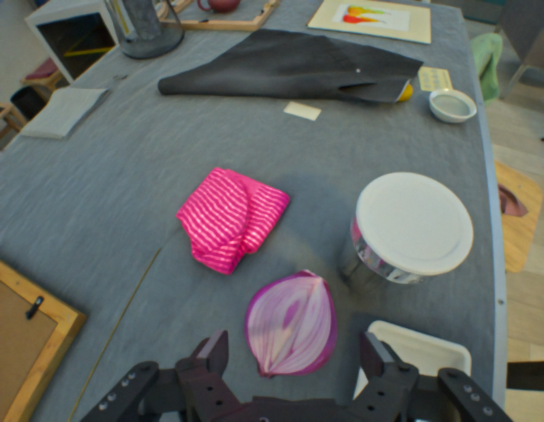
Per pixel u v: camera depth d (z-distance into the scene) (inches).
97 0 36.17
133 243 10.86
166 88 15.66
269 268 9.77
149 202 11.90
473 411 2.79
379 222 6.22
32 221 12.05
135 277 10.06
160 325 9.03
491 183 10.75
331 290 9.13
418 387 3.71
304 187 11.51
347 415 2.66
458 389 3.27
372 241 5.96
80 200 12.41
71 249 11.00
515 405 31.26
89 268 10.44
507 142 55.92
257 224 10.01
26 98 56.98
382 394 3.15
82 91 16.90
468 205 10.29
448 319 8.21
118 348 8.72
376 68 15.60
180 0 24.21
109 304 9.58
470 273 8.89
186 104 15.50
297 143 12.93
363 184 11.31
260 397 3.55
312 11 21.02
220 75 15.44
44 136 15.43
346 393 7.48
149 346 8.69
